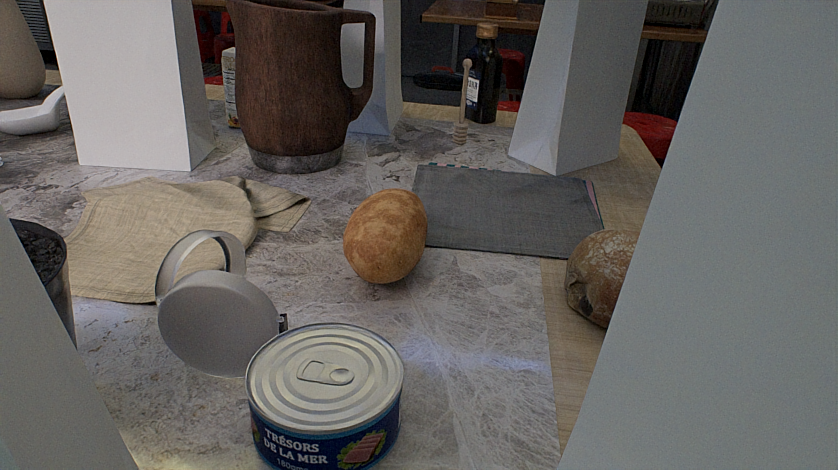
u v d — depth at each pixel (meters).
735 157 0.190
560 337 0.401
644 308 0.232
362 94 0.650
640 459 0.246
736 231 0.194
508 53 2.949
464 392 0.347
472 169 0.671
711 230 0.202
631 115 2.018
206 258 0.450
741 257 0.194
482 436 0.318
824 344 0.174
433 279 0.458
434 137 0.775
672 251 0.217
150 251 0.468
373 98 0.765
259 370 0.301
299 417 0.274
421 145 0.743
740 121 0.187
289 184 0.610
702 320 0.210
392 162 0.683
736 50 0.184
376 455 0.291
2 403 0.092
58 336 0.185
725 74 0.189
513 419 0.330
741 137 0.187
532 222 0.555
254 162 0.649
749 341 0.195
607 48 0.644
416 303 0.427
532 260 0.494
